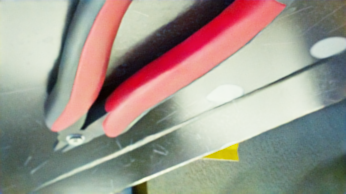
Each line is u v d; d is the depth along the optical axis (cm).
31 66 17.2
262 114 22.3
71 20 15.6
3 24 15.3
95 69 15.7
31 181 25.0
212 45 15.8
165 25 16.4
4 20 15.2
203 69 16.5
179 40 17.1
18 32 15.7
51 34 16.0
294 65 19.4
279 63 19.1
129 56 17.5
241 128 23.2
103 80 16.8
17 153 22.4
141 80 17.4
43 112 19.8
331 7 16.7
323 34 17.9
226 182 73.6
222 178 73.4
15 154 22.4
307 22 17.2
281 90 20.8
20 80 17.8
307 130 102.7
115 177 26.0
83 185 26.3
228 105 21.3
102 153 23.5
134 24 16.1
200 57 16.1
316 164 98.2
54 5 14.9
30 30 15.7
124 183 26.8
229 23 15.3
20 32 15.7
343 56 19.3
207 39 15.8
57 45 16.5
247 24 14.9
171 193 63.9
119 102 18.0
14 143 21.6
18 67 17.2
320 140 105.0
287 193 84.8
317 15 17.0
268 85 20.5
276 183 83.8
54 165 23.9
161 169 25.9
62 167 24.2
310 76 20.2
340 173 104.4
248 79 19.8
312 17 17.0
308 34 17.8
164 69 16.8
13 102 18.9
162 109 20.8
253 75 19.6
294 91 21.0
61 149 22.6
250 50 18.2
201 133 23.1
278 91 20.8
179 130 22.6
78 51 14.9
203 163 71.8
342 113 122.0
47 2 14.8
